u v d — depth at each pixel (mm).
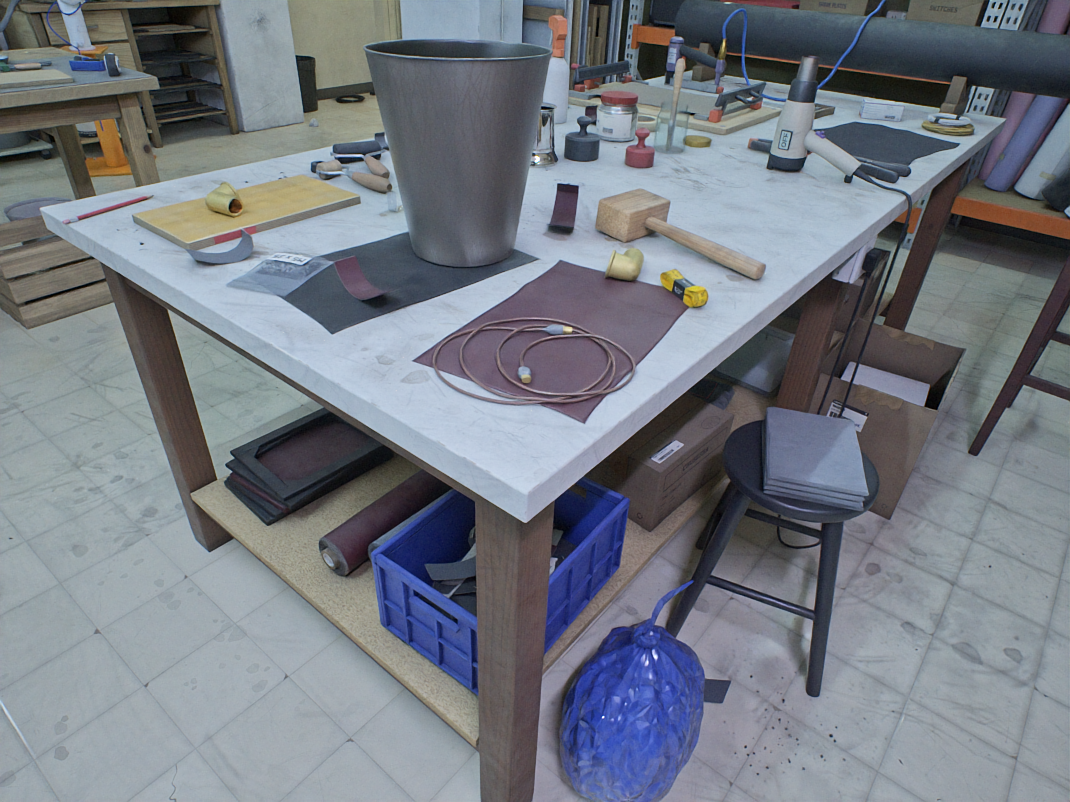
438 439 717
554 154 1572
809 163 1672
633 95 1743
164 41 4883
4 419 2090
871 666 1486
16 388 2227
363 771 1262
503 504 685
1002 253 3552
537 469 683
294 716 1344
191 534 1730
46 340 2482
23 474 1890
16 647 1447
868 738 1351
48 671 1404
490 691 999
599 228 1220
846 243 1234
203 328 1137
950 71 2093
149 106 4435
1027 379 1941
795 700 1413
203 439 1541
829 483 1218
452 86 914
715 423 1571
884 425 1760
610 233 1205
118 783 1229
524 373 807
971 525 1862
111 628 1494
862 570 1714
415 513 1461
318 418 1708
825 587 1318
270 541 1451
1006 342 2743
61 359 2381
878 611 1610
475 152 973
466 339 882
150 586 1591
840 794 1260
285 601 1570
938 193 2316
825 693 1428
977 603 1640
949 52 2067
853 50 2223
